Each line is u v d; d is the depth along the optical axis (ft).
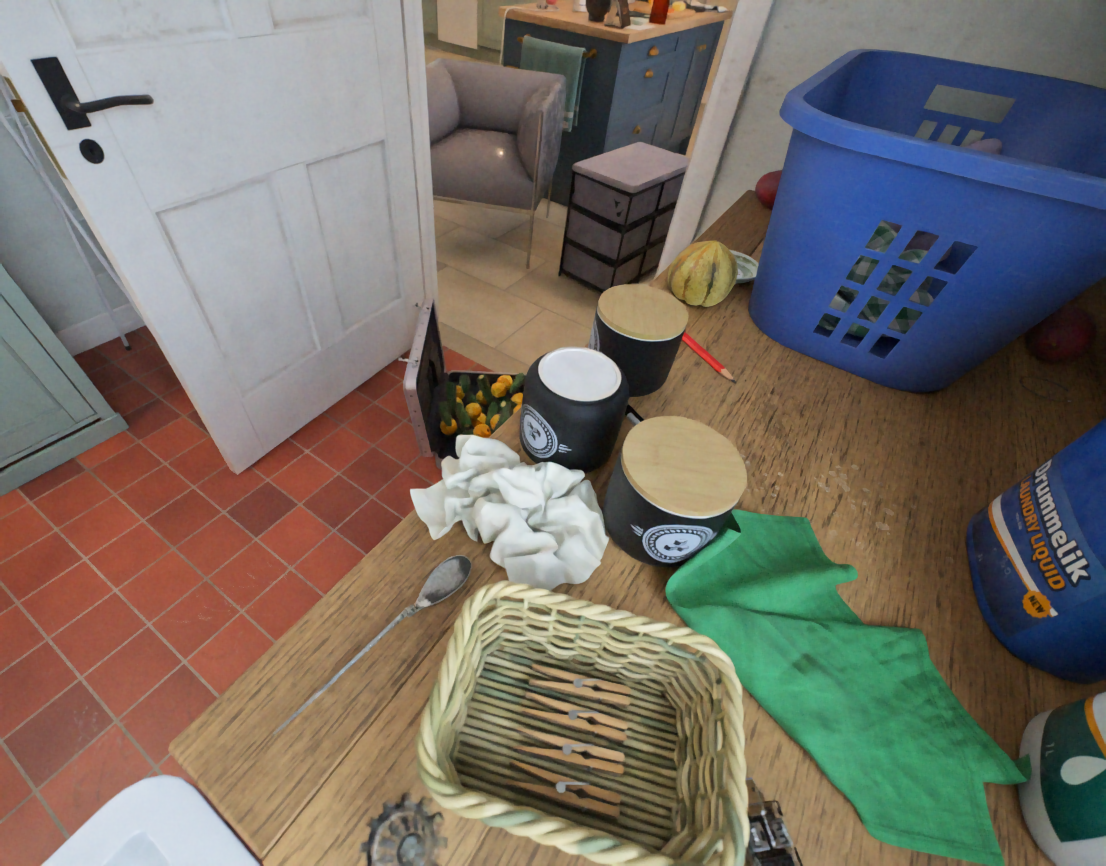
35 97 2.719
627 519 1.321
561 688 1.138
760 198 3.320
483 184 7.607
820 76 2.056
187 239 3.716
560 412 1.428
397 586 1.330
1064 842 0.990
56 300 5.770
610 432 1.514
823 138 1.610
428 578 1.338
